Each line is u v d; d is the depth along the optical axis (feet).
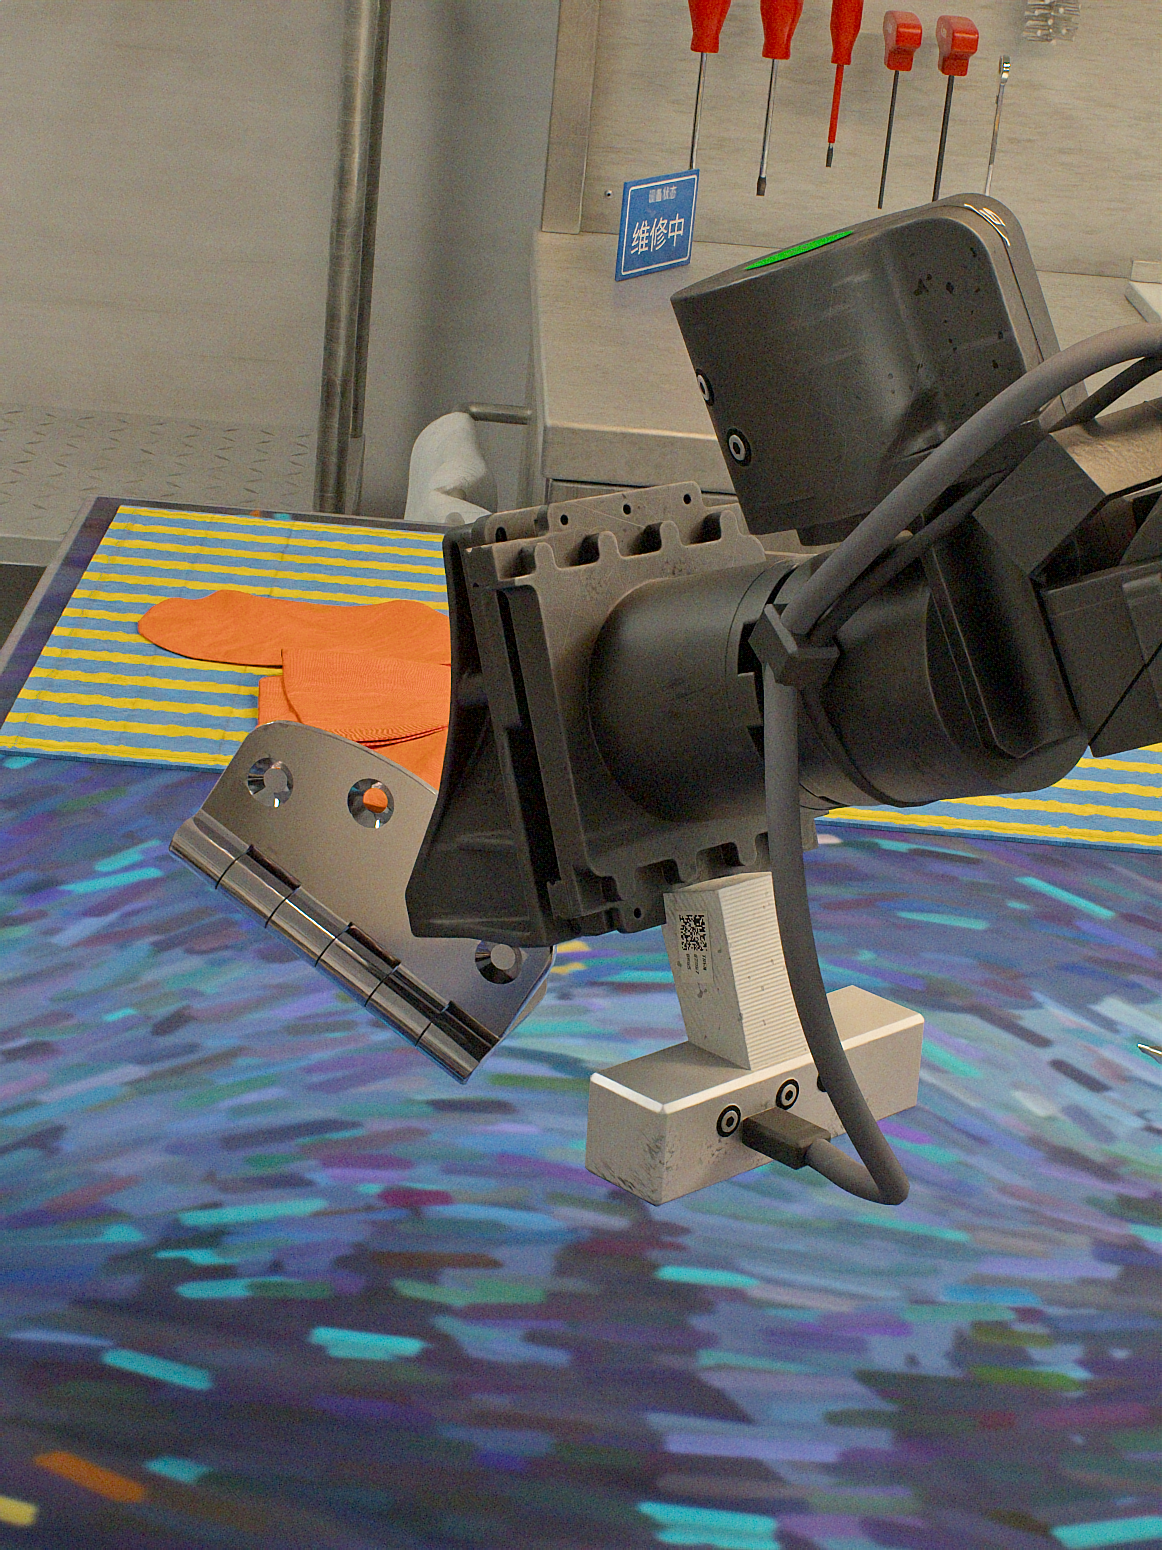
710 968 2.246
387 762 2.494
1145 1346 2.694
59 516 7.683
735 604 2.124
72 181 8.700
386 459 9.020
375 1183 2.848
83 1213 2.745
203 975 3.247
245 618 4.337
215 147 8.675
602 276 6.924
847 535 2.005
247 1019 3.155
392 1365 2.552
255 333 8.873
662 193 6.951
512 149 8.698
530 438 6.884
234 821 2.548
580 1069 3.116
